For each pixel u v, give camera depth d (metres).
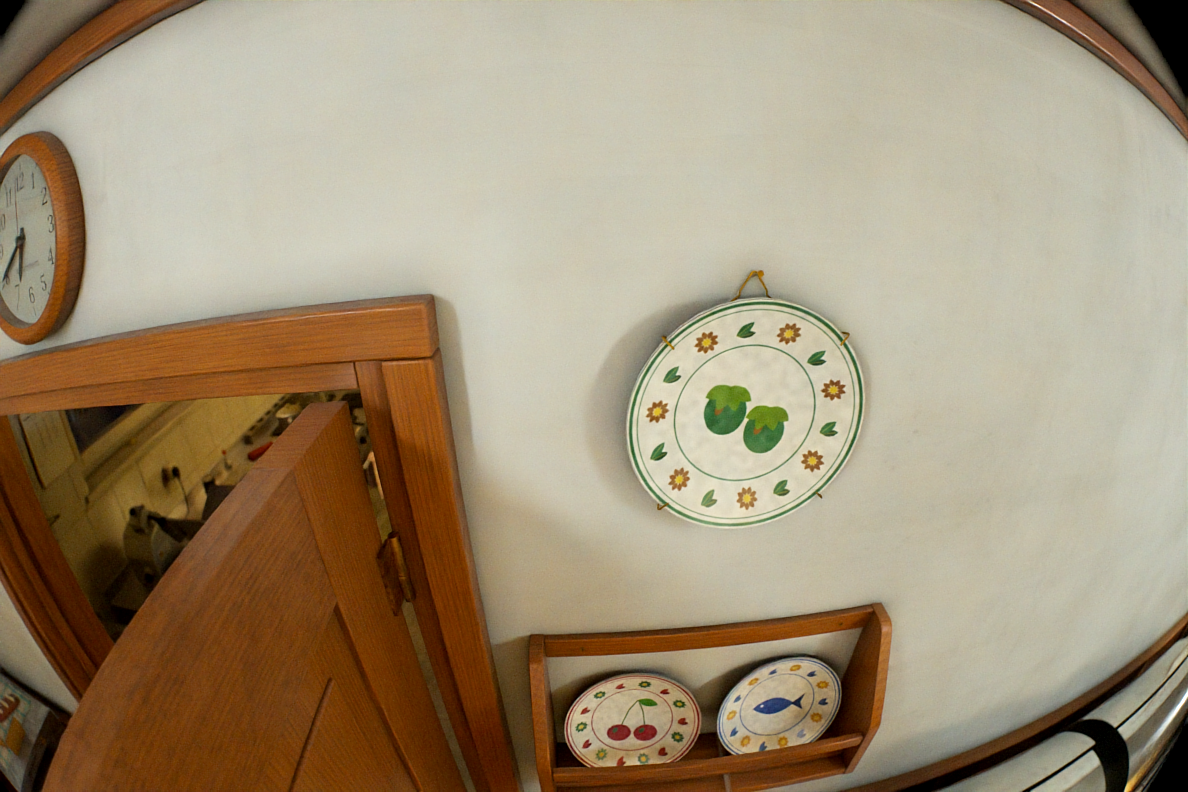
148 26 0.342
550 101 0.416
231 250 0.459
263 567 0.322
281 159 0.426
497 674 0.694
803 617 0.651
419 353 0.469
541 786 0.642
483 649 0.624
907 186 0.439
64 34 0.288
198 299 0.477
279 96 0.401
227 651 0.266
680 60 0.400
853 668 0.688
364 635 0.475
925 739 0.841
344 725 0.408
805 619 0.647
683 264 0.474
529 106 0.417
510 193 0.448
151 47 0.360
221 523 0.311
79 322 0.479
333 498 0.441
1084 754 0.601
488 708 0.674
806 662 0.677
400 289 0.481
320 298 0.482
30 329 0.441
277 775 0.296
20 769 0.549
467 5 0.378
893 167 0.432
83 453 1.734
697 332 0.477
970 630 0.700
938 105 0.403
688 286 0.483
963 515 0.599
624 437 0.545
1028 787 0.604
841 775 0.868
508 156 0.435
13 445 0.709
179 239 0.450
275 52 0.383
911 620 0.676
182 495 2.318
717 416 0.526
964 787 0.707
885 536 0.607
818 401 0.518
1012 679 0.786
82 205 0.421
